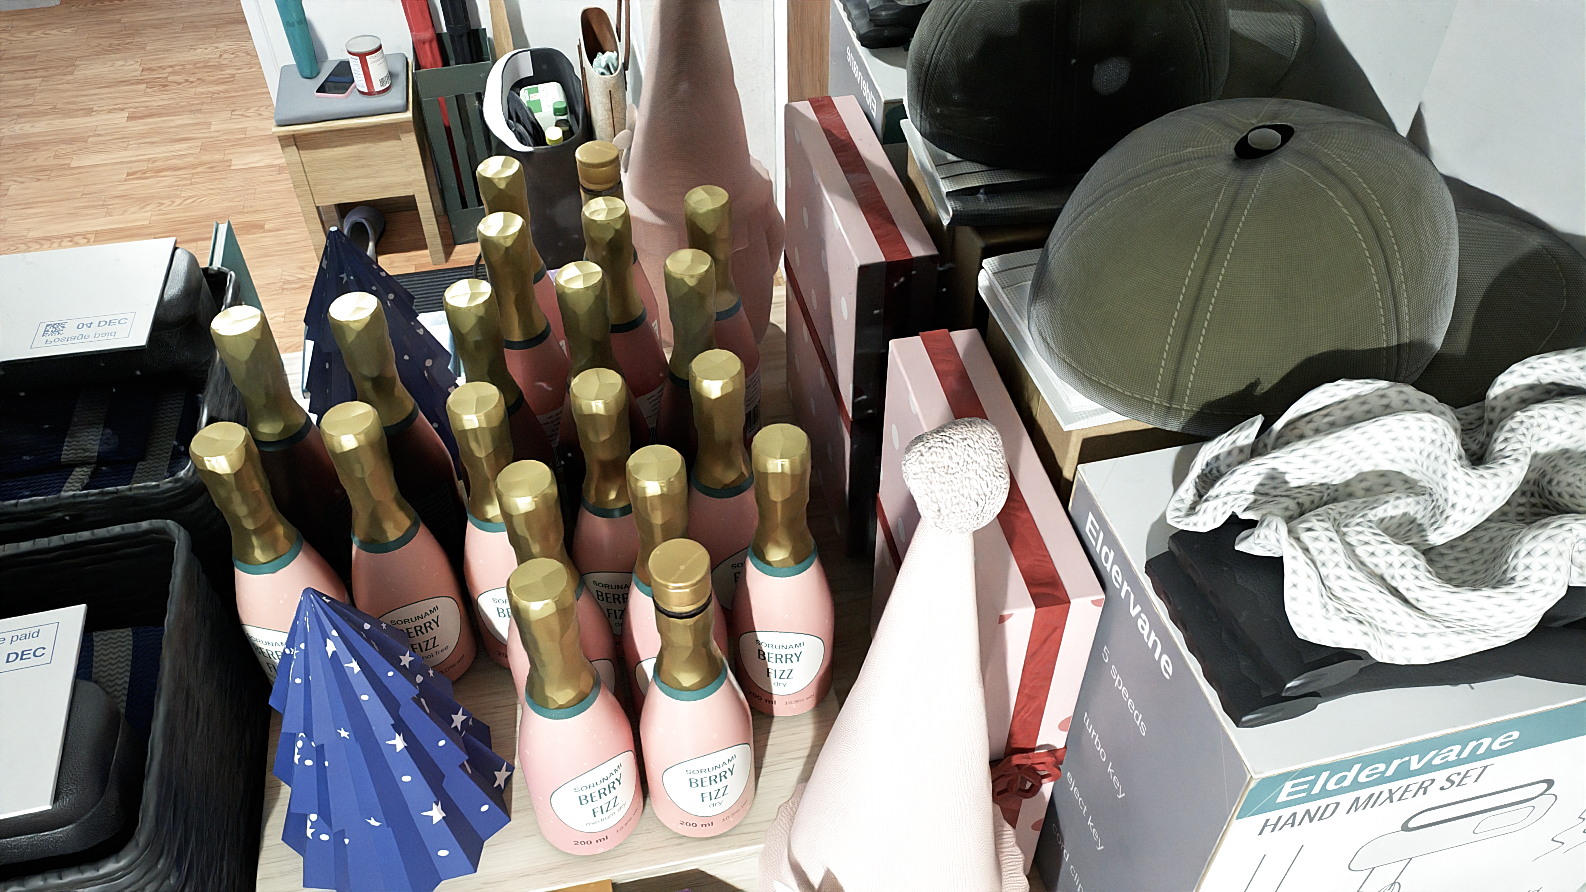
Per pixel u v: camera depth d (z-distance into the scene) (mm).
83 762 540
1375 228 512
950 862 489
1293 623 445
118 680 658
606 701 611
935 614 424
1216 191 531
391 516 658
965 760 467
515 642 655
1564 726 496
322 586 682
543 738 601
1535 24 612
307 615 561
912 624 429
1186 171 541
